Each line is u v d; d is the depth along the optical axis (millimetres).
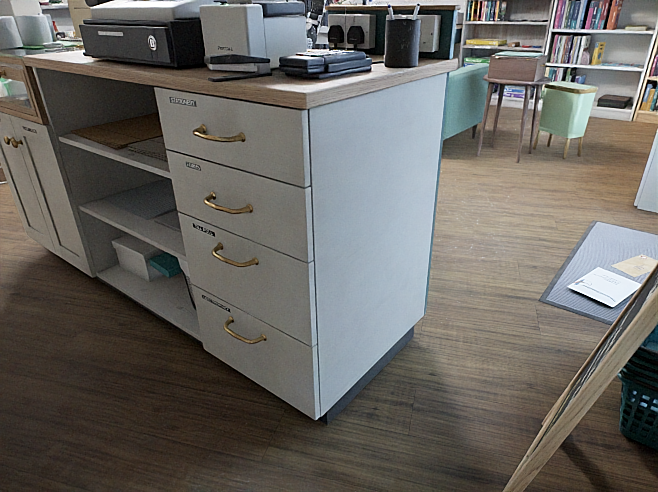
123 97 1739
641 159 3377
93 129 1605
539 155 3498
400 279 1367
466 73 3357
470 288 1910
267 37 1021
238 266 1079
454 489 1130
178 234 1493
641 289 985
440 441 1253
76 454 1233
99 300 1872
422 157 1254
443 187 2935
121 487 1147
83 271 1888
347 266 1106
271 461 1206
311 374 1133
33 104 1551
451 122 3362
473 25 5178
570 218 2498
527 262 2091
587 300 1813
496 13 4793
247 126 934
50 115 1562
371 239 1161
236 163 1001
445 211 2604
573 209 2603
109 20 1194
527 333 1650
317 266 1006
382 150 1082
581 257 2112
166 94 1064
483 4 4838
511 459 1201
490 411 1341
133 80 1123
